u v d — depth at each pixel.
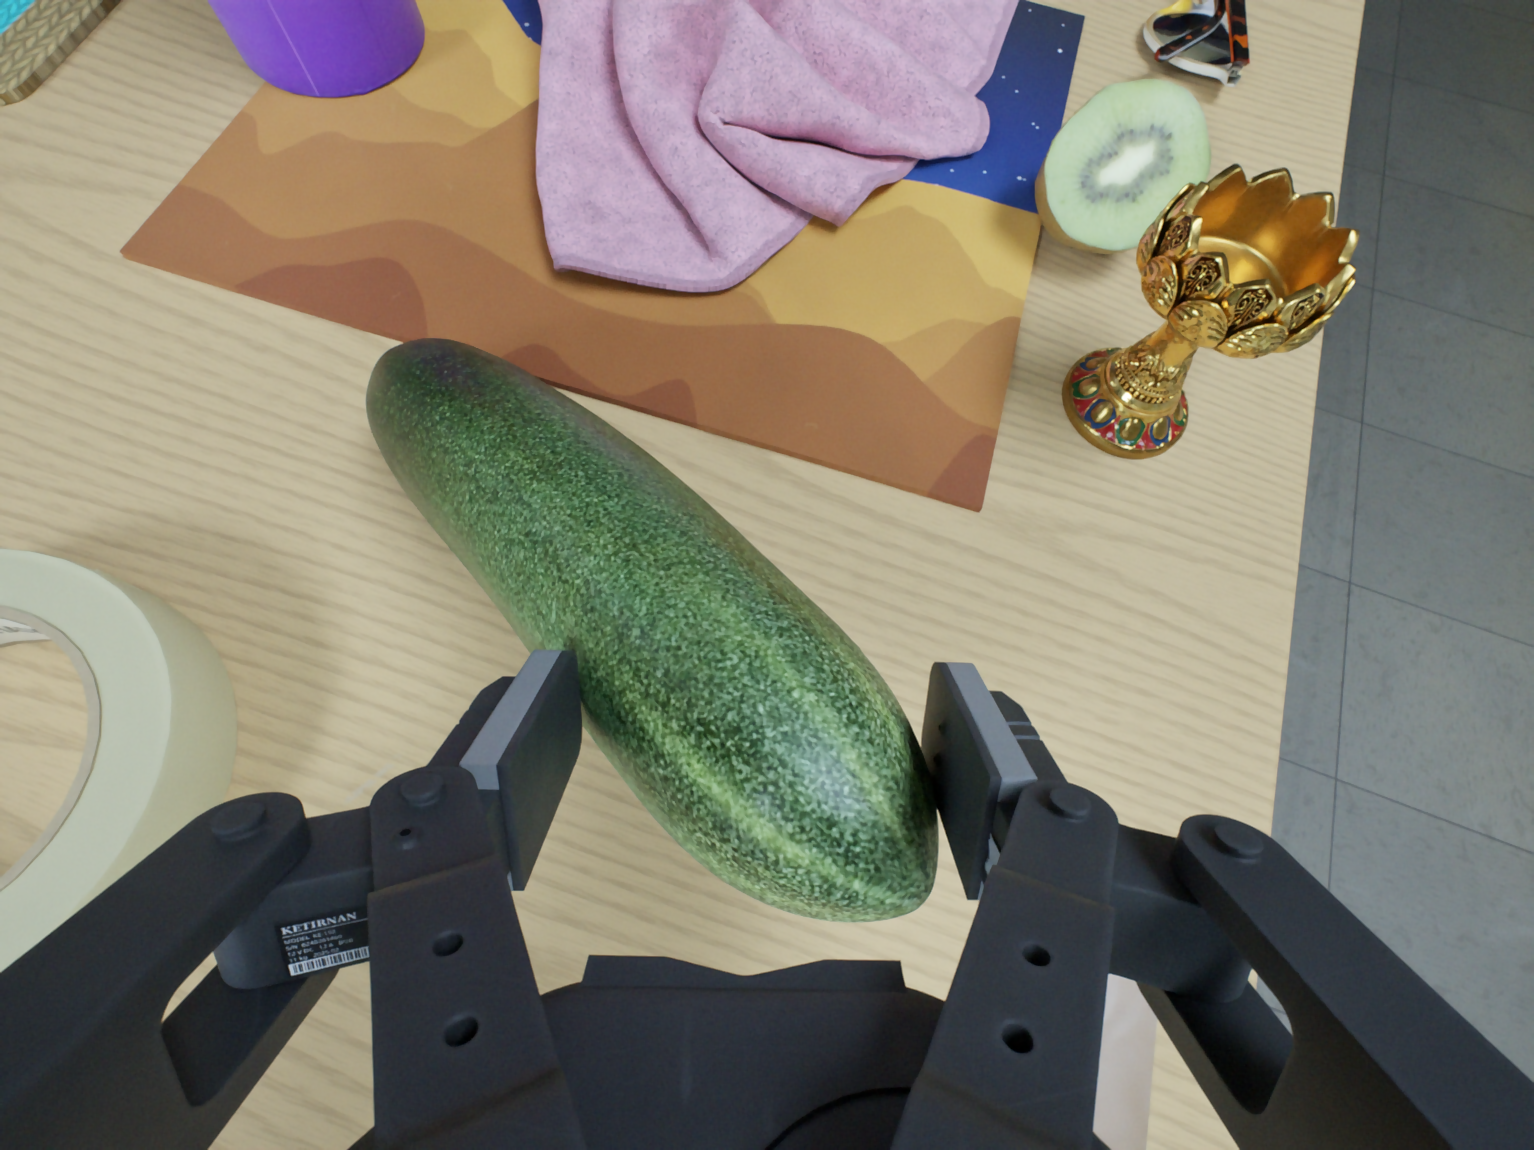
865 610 0.222
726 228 0.255
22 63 0.271
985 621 0.223
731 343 0.250
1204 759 0.212
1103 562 0.233
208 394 0.232
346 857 0.085
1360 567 1.077
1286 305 0.181
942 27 0.297
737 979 0.068
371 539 0.218
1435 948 0.889
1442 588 1.074
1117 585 0.231
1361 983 0.069
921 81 0.276
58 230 0.251
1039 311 0.270
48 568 0.184
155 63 0.282
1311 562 1.074
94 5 0.285
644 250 0.256
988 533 0.234
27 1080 0.056
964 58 0.301
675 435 0.239
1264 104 0.322
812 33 0.271
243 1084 0.077
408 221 0.260
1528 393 1.221
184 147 0.268
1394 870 0.919
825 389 0.246
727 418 0.239
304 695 0.201
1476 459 1.164
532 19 0.303
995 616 0.224
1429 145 1.433
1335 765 0.964
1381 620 1.047
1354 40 0.342
